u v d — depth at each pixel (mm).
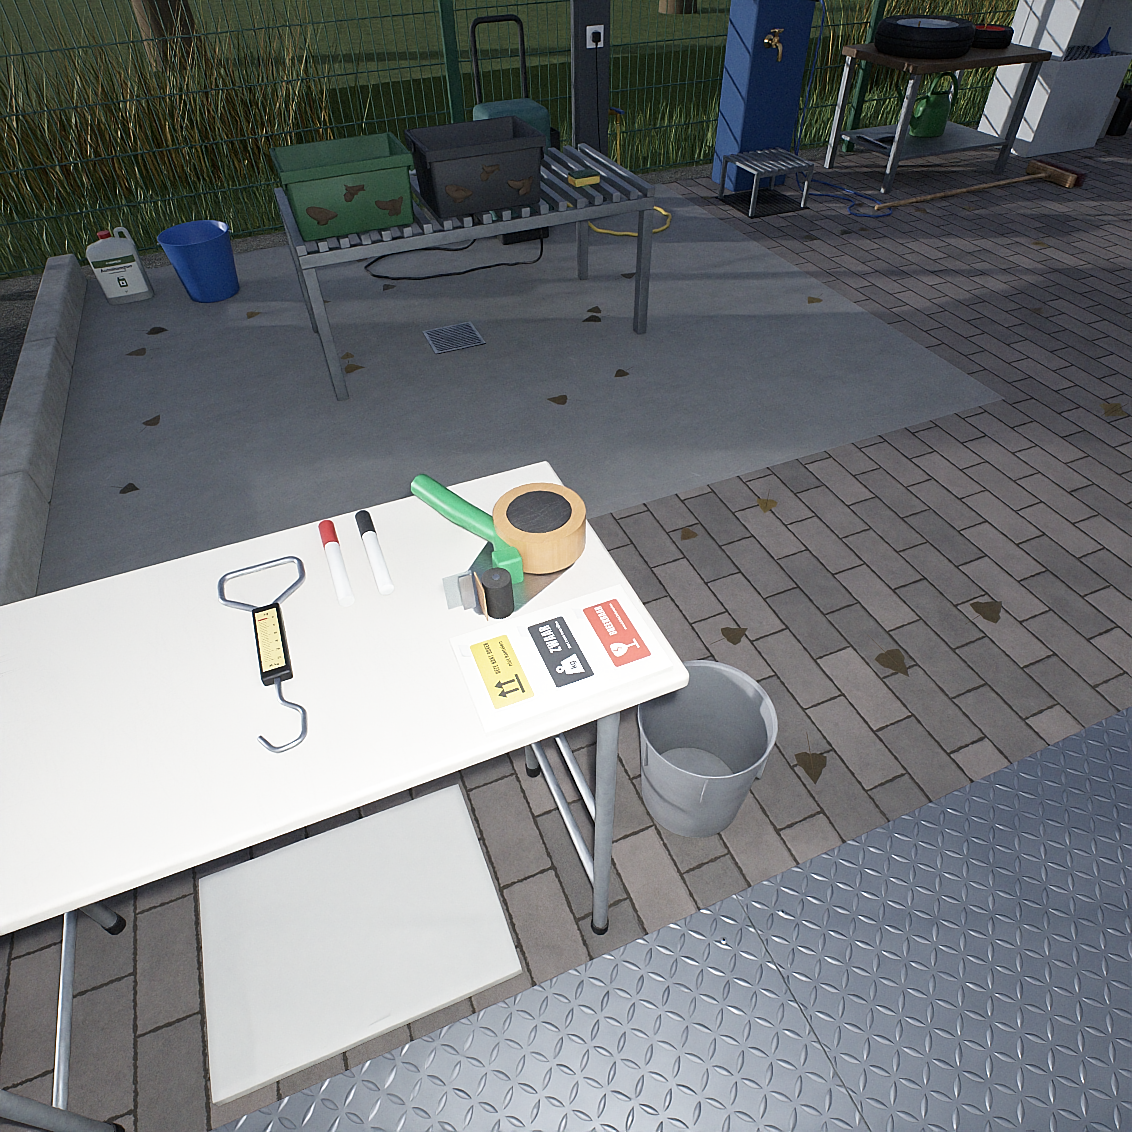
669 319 2869
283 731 688
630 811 1406
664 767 1207
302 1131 1055
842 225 3556
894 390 2465
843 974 1191
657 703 1356
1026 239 3400
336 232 2147
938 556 1887
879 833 1362
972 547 1909
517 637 755
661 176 4146
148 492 2152
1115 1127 1032
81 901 586
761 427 2322
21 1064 1118
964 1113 1052
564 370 2603
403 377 2593
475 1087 1091
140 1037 1145
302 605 804
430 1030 1147
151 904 1295
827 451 2224
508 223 2308
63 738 687
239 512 2076
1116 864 1306
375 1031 1123
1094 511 2001
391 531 889
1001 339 2708
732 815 1336
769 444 2256
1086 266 3172
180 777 655
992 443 2238
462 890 1275
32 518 1976
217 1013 1143
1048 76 4035
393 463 2227
